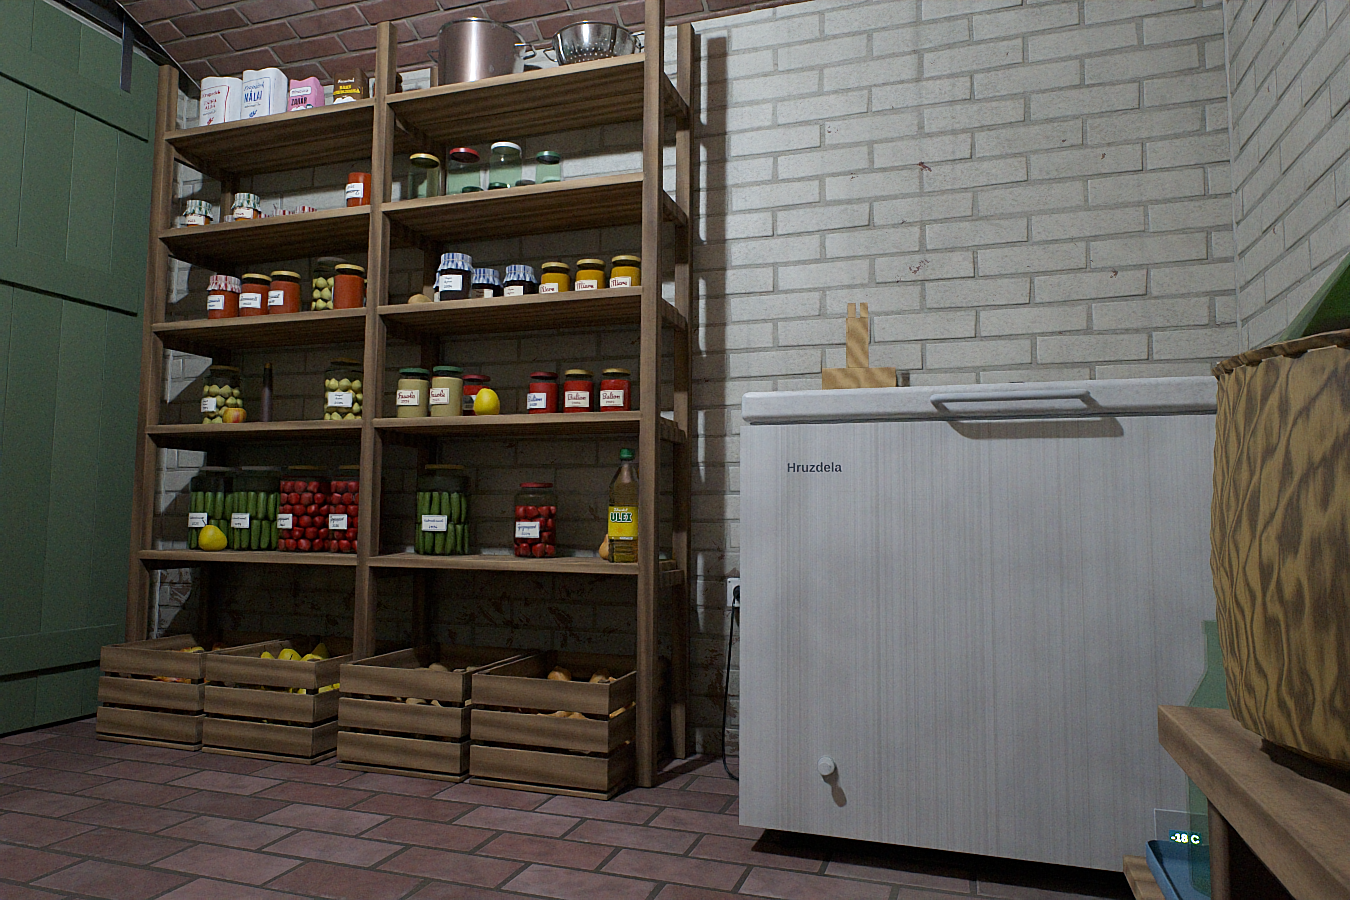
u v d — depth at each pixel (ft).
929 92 7.346
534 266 8.394
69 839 5.437
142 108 9.200
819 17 7.712
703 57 8.029
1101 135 6.901
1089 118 6.944
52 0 8.540
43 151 8.257
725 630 7.523
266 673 7.287
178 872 4.971
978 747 4.938
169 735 7.553
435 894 4.700
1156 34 6.829
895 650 5.121
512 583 8.198
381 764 6.873
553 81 7.421
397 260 8.894
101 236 8.800
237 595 9.187
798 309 7.552
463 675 6.728
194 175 9.856
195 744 7.516
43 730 8.114
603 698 6.337
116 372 8.930
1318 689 1.761
